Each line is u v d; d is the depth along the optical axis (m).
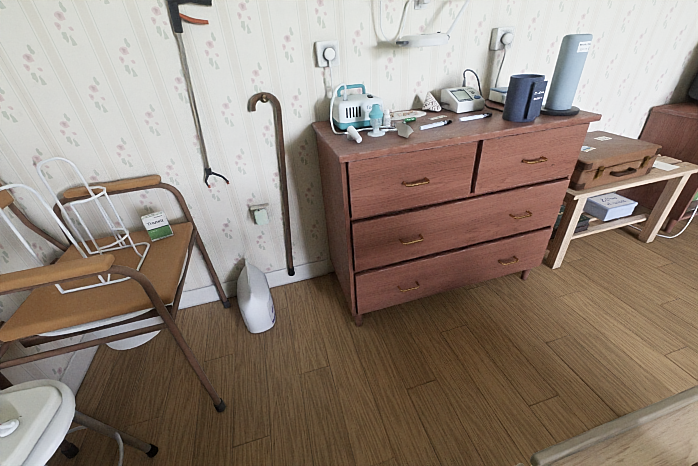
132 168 1.178
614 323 1.322
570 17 1.363
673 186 1.587
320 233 1.567
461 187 1.103
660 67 1.642
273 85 1.170
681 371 1.131
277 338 1.363
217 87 1.123
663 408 0.325
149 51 1.018
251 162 1.292
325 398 1.127
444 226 1.176
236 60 1.097
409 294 1.317
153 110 1.103
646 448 0.307
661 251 1.695
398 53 1.238
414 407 1.083
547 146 1.119
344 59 1.194
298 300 1.550
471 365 1.200
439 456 0.954
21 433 0.615
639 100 1.716
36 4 0.893
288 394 1.148
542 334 1.298
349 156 0.913
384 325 1.387
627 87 1.647
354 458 0.964
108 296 0.882
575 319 1.352
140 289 0.899
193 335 1.405
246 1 1.023
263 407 1.113
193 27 1.018
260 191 1.367
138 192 1.227
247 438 1.030
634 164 1.426
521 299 1.466
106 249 1.075
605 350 1.219
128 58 1.012
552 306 1.420
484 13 1.253
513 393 1.101
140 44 1.002
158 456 1.001
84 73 1.000
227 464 0.971
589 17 1.388
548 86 1.508
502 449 0.960
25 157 1.068
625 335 1.270
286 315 1.471
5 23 0.895
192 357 0.949
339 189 1.043
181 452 1.007
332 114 1.185
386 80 1.278
